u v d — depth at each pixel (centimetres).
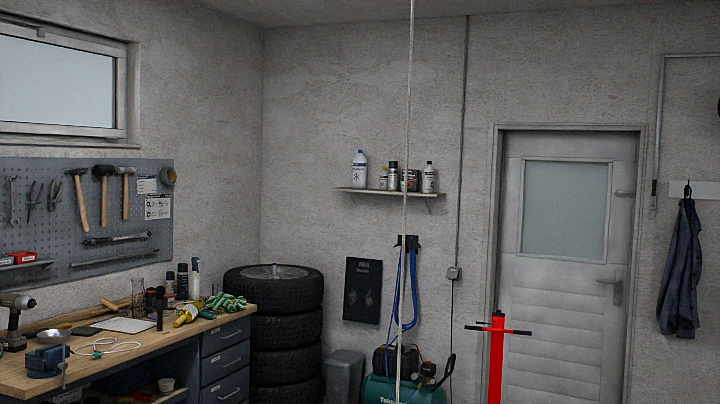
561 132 388.8
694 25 341.3
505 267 410.3
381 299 429.9
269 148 461.6
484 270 397.5
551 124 375.2
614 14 357.8
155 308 299.2
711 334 346.2
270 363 392.6
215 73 408.7
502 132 403.0
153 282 368.1
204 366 323.1
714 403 347.6
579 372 394.2
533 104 379.5
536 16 375.9
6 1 273.8
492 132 390.4
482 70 391.5
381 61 420.0
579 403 395.3
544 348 402.5
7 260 270.4
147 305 339.4
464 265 403.5
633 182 374.9
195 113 392.9
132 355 273.3
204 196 406.2
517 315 408.6
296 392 400.6
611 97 360.9
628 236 377.8
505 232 409.0
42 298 299.7
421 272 416.3
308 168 448.5
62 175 303.9
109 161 330.1
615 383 385.7
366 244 432.4
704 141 342.4
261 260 470.2
